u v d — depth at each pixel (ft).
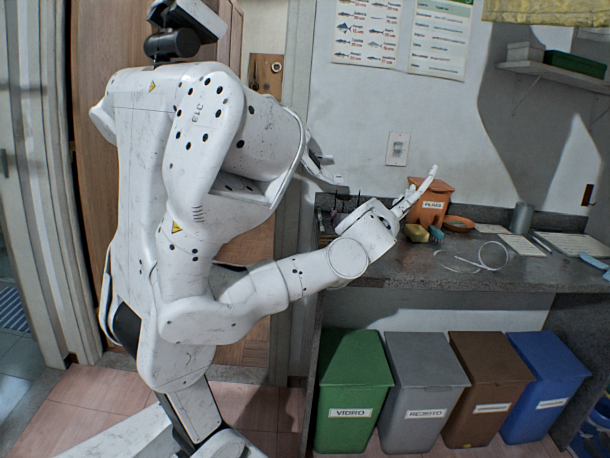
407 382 3.791
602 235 4.559
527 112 3.929
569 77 3.169
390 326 5.026
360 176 4.216
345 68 3.763
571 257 3.539
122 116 1.822
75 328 4.980
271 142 1.327
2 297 6.531
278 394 5.257
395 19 3.546
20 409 4.173
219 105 1.165
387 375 3.887
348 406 3.902
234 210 1.369
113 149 5.404
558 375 3.862
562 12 1.473
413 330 5.063
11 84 3.514
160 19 1.774
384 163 4.161
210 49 6.939
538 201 4.354
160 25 1.787
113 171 5.482
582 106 3.881
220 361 5.818
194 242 1.398
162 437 2.799
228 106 1.146
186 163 1.232
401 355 4.222
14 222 4.121
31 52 3.518
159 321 1.524
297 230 4.427
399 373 3.924
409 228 3.710
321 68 3.761
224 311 1.638
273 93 13.926
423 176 4.223
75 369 5.143
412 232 3.620
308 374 3.453
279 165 1.432
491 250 3.565
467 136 4.045
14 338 5.498
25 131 3.899
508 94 3.854
